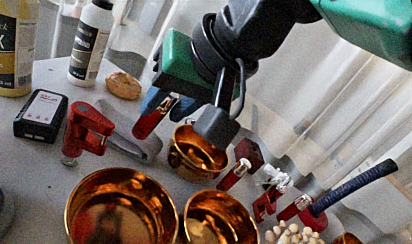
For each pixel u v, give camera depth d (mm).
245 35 109
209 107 115
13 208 164
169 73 140
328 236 436
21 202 184
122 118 328
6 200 160
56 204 205
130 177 256
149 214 261
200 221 295
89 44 343
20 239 161
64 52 797
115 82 430
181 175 344
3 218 150
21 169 209
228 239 293
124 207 250
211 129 104
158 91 174
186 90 162
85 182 204
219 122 105
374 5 50
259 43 115
